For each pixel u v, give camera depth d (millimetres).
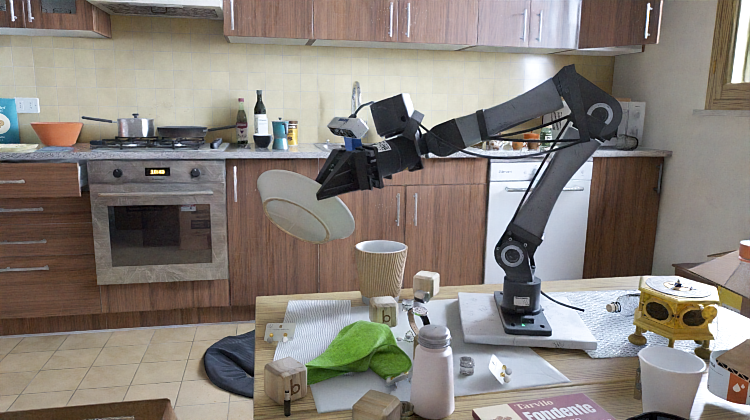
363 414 629
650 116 3290
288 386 709
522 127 3565
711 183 2855
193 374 2351
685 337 845
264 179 982
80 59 2986
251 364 2379
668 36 3131
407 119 976
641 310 908
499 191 2976
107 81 3032
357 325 862
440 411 678
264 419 681
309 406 712
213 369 2331
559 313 996
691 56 2968
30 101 2952
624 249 3212
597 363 844
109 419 725
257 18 2816
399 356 823
